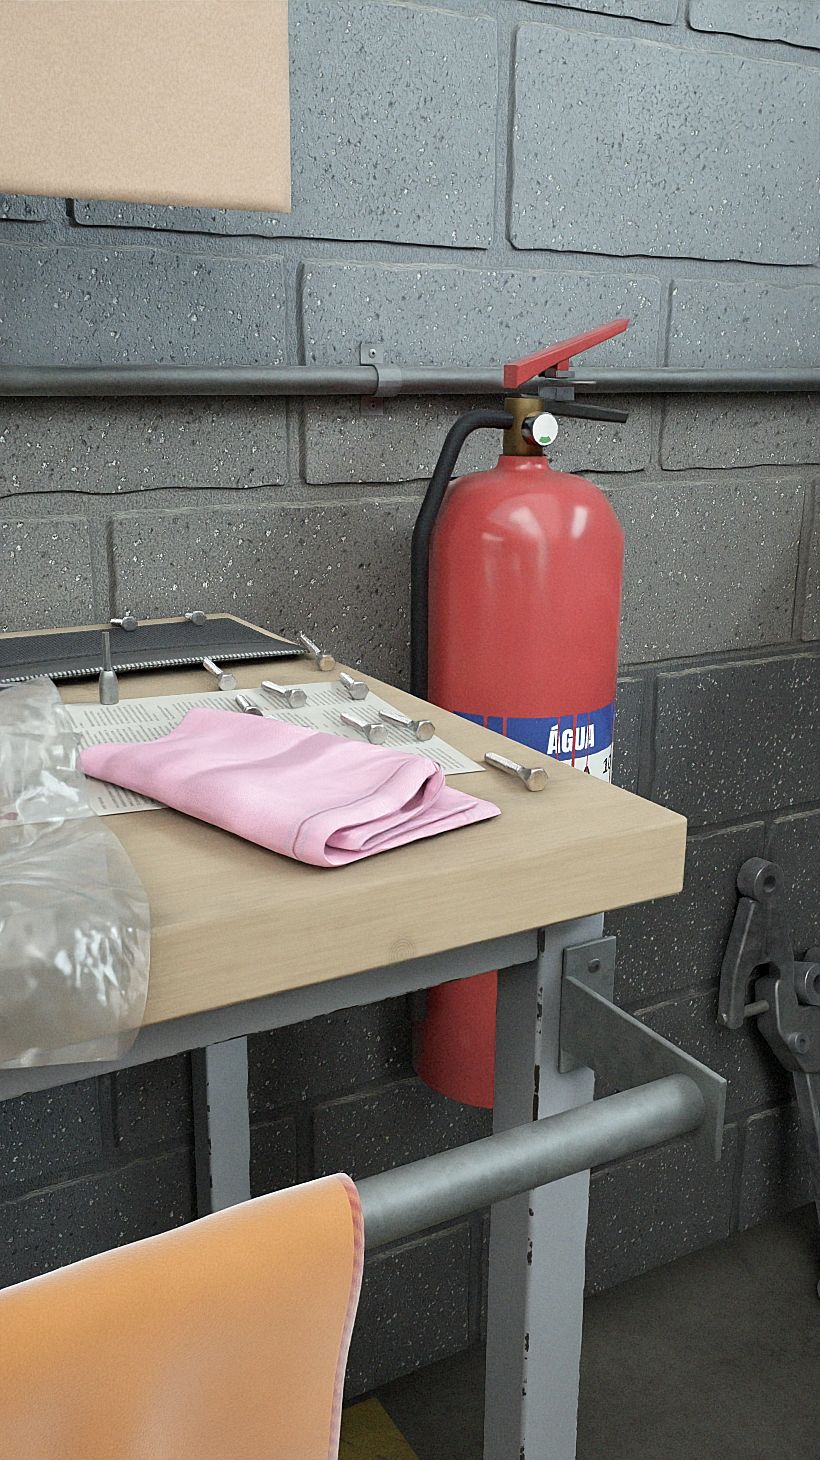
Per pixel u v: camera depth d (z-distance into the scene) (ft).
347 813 1.822
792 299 4.406
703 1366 4.785
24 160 2.561
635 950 4.790
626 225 3.996
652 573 4.390
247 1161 3.871
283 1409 1.569
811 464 4.650
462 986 3.717
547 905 1.913
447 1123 4.532
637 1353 4.843
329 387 3.525
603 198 3.931
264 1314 1.524
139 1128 3.913
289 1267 1.533
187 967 1.635
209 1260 1.494
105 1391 1.438
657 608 4.439
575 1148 1.752
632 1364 4.790
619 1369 4.766
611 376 3.980
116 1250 1.498
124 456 3.395
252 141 2.774
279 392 3.470
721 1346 4.882
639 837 1.973
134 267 3.291
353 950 1.757
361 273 3.598
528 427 3.430
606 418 3.610
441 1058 3.829
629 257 4.044
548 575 3.351
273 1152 4.191
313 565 3.744
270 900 1.692
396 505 3.832
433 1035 3.836
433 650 3.536
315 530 3.720
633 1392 4.662
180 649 2.921
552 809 2.043
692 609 4.520
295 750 2.116
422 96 3.563
